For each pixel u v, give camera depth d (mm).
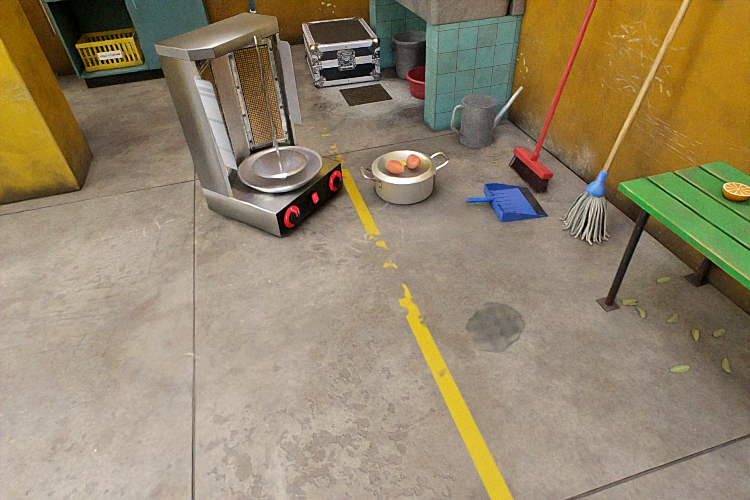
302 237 2025
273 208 1931
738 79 1453
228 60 1936
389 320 1642
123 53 3497
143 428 1368
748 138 1463
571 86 2205
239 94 2032
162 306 1745
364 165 2473
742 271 1116
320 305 1712
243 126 2123
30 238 2111
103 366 1546
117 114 3141
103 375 1518
